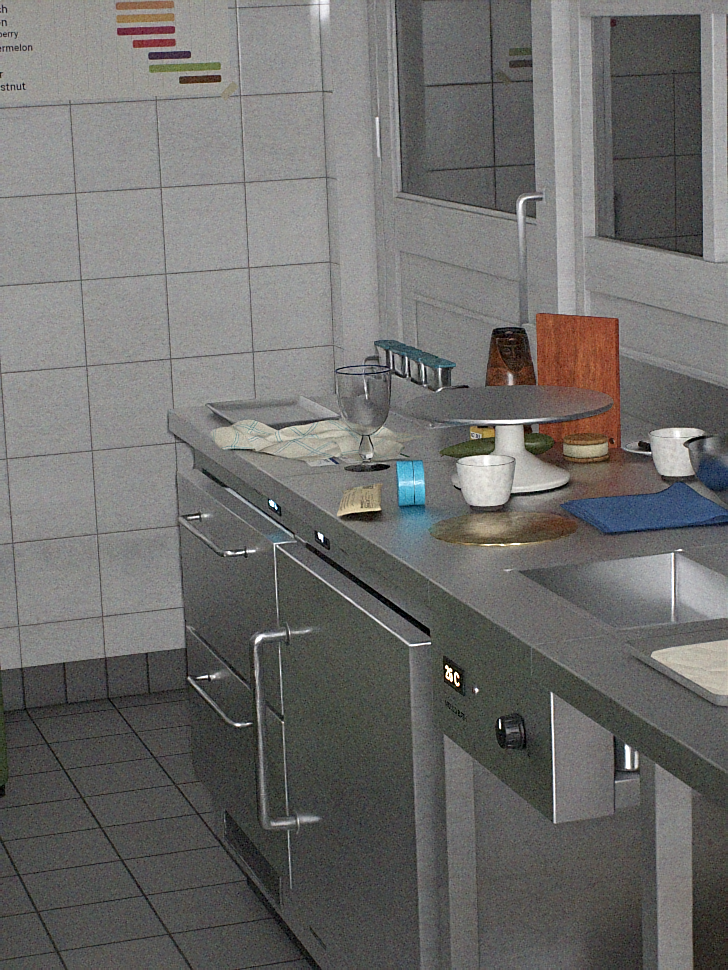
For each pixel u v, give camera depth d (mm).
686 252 4097
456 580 2879
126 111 5385
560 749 2580
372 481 3498
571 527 3128
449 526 3163
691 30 5772
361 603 3210
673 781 2332
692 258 4003
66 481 5498
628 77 5744
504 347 3775
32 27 5285
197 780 4990
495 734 2747
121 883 4414
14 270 5372
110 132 5382
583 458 3571
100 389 5483
